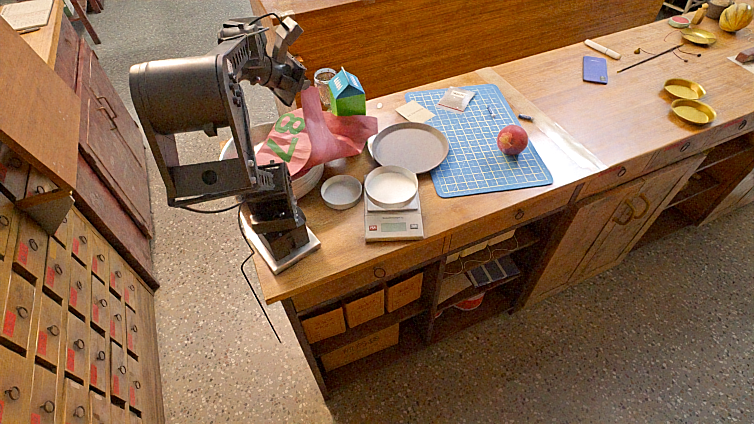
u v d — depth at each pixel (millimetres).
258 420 1461
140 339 1503
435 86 1284
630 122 1150
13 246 969
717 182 1728
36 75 1124
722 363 1560
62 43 1674
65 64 1626
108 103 1823
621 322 1676
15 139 915
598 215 1260
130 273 1621
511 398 1494
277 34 815
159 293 1803
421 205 963
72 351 1052
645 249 1907
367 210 913
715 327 1653
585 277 1694
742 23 1424
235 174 417
